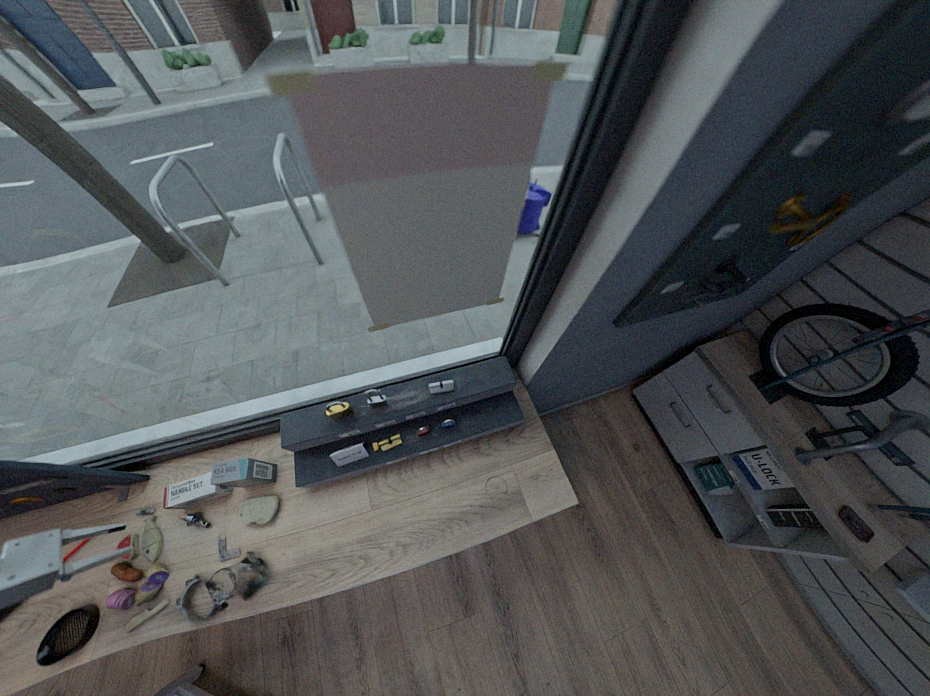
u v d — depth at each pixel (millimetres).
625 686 930
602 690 925
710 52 218
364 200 333
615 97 284
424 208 369
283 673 923
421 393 759
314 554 660
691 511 1286
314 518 704
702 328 1043
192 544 647
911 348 608
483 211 402
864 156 338
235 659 931
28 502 577
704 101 239
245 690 884
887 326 607
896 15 198
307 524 695
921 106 223
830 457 837
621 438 1484
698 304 602
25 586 378
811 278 874
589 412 1561
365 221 359
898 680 863
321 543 674
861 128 286
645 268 487
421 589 1108
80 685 856
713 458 1334
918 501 729
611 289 518
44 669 499
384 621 1041
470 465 794
